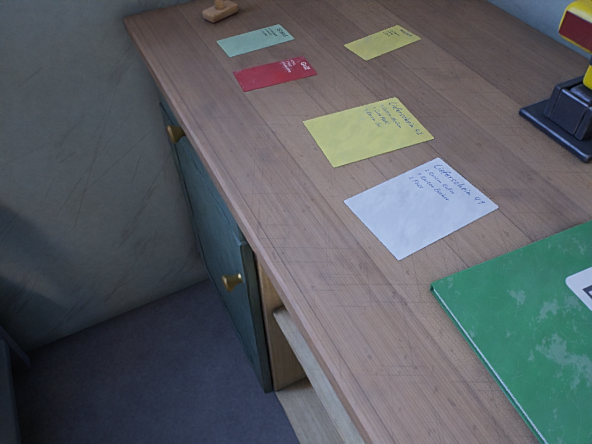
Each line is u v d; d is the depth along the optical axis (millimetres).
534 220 581
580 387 435
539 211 590
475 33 873
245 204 605
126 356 1409
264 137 690
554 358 453
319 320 497
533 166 642
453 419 430
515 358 454
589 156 637
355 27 894
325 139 684
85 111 1033
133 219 1283
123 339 1444
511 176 631
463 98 744
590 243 541
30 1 858
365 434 434
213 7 916
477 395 444
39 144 1035
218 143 683
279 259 548
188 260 1484
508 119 709
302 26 899
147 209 1282
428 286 522
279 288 539
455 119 711
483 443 417
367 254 551
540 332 471
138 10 950
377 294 516
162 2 961
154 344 1432
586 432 409
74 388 1348
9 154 1019
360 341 481
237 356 1404
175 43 865
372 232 572
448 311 499
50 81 962
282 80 782
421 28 888
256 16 927
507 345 462
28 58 917
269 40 866
